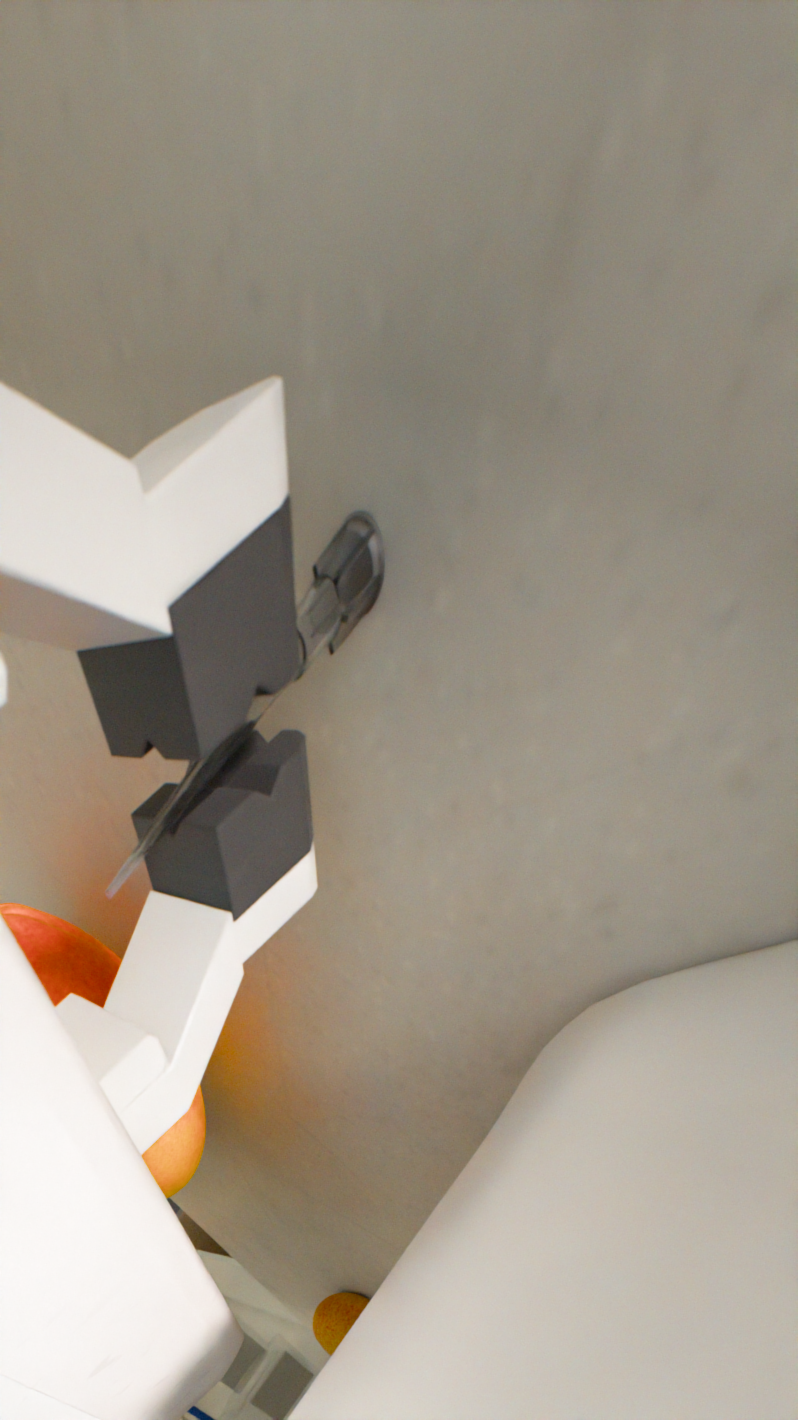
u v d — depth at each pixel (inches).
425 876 3.13
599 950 2.90
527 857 2.74
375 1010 4.23
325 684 2.64
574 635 2.04
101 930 5.57
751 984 2.33
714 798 2.17
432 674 2.37
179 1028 2.64
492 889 2.97
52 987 4.63
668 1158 2.24
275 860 2.40
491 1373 2.27
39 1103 2.03
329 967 4.14
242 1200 10.36
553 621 2.04
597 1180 2.41
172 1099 2.83
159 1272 3.28
